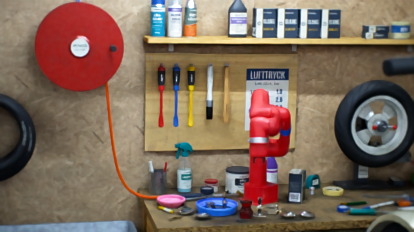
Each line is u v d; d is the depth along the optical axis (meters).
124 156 3.864
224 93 3.853
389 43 3.856
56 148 3.793
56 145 3.791
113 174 3.867
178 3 3.676
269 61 3.917
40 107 3.749
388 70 1.417
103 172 3.855
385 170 4.145
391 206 3.674
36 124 3.758
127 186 3.681
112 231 3.842
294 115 3.985
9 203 3.789
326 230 3.467
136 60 3.804
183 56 3.830
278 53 3.922
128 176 3.883
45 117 3.761
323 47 3.978
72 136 3.800
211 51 3.869
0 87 3.700
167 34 3.715
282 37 3.788
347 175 4.108
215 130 3.917
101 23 3.562
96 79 3.596
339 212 3.561
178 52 3.838
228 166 3.975
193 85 3.816
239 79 3.901
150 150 3.868
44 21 3.512
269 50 3.925
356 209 3.522
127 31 3.775
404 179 4.175
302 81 3.983
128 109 3.833
